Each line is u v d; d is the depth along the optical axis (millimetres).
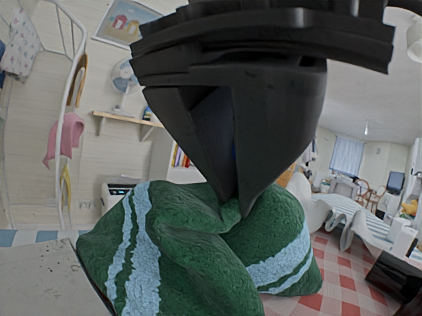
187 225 70
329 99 2796
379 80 1323
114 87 948
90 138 916
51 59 571
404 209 1838
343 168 4983
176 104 50
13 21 148
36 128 619
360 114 2701
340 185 1607
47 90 618
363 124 3155
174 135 66
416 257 79
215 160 69
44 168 699
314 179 5485
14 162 527
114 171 1093
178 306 53
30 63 333
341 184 1590
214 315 51
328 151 5458
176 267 76
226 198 87
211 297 55
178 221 68
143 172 1271
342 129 4503
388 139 3118
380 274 60
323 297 68
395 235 129
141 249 81
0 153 441
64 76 675
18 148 540
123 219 97
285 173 2612
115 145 1061
